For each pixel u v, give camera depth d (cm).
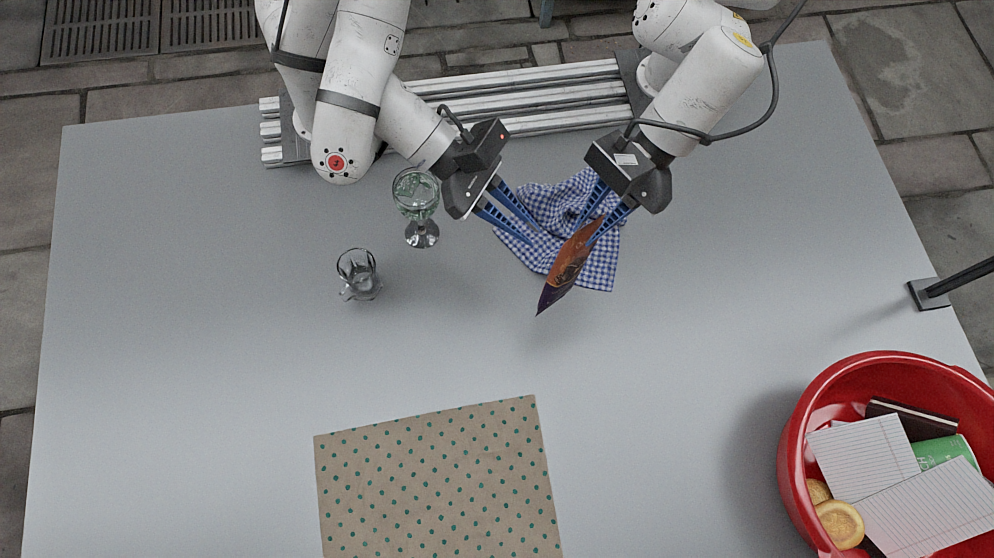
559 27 241.6
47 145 213.4
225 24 237.6
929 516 88.8
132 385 101.2
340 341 105.2
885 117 231.3
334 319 106.6
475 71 232.1
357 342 105.3
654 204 73.3
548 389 103.5
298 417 100.2
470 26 240.7
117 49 229.7
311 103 105.8
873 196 120.0
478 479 97.6
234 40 233.2
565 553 94.1
